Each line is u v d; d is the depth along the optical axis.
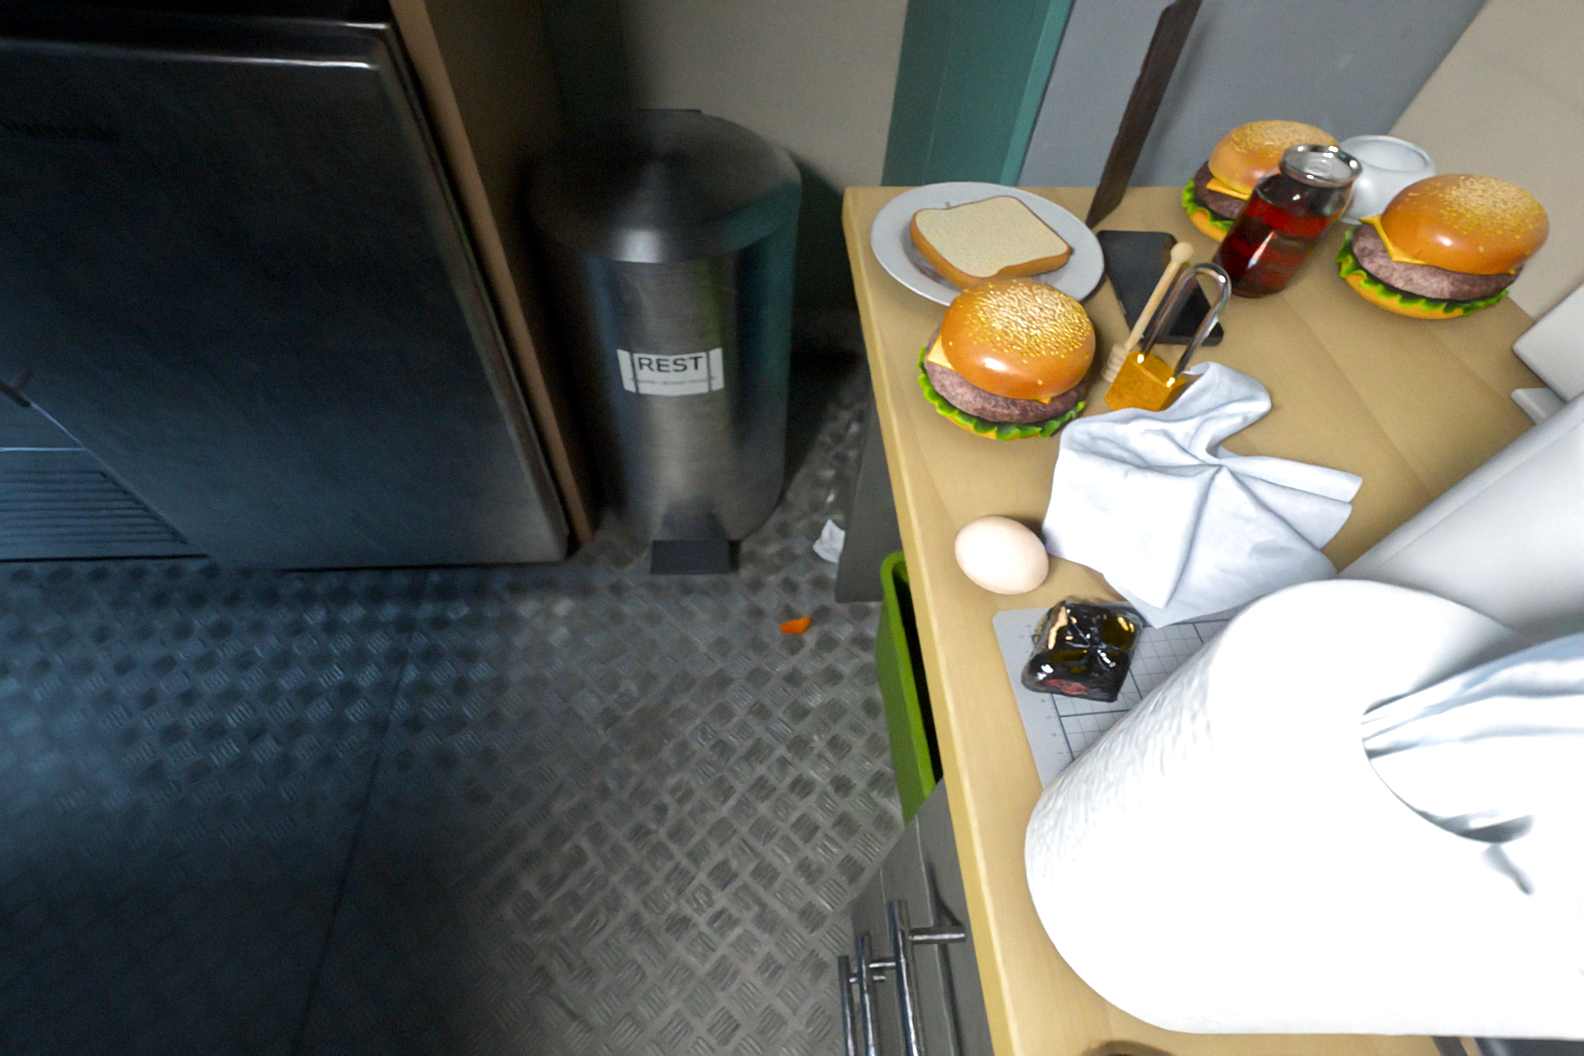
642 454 1.135
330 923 0.995
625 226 0.843
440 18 0.700
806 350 1.680
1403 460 0.508
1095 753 0.295
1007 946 0.329
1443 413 0.536
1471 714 0.185
